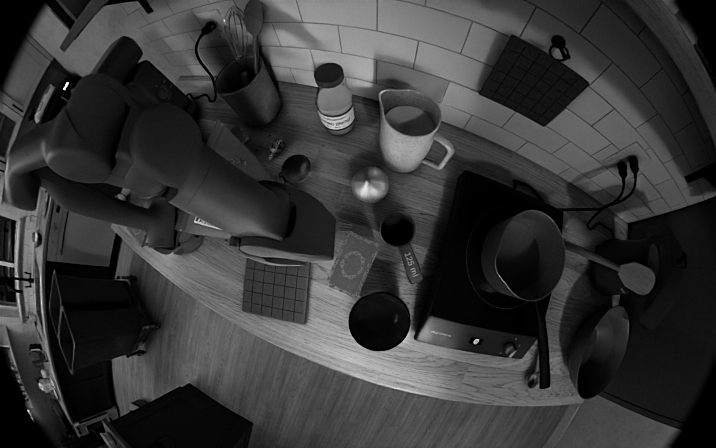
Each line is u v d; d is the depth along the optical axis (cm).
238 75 46.3
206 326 133.7
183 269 49.3
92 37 28.9
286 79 55.7
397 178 50.9
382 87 48.9
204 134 55.7
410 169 48.7
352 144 52.7
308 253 26.9
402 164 45.5
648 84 12.0
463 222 43.0
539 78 25.9
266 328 46.4
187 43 43.3
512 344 38.9
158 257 50.2
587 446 57.7
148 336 132.2
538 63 23.5
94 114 7.7
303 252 26.5
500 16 21.5
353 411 121.3
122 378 123.0
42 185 10.1
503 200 43.3
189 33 39.1
